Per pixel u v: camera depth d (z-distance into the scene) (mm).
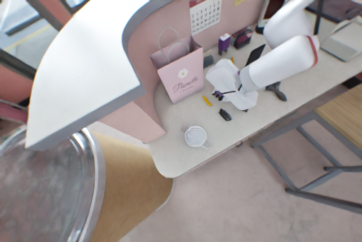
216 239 927
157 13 417
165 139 501
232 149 1144
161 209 1074
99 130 1536
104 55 290
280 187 969
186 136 478
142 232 1038
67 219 317
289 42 240
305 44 229
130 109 291
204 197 1044
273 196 956
